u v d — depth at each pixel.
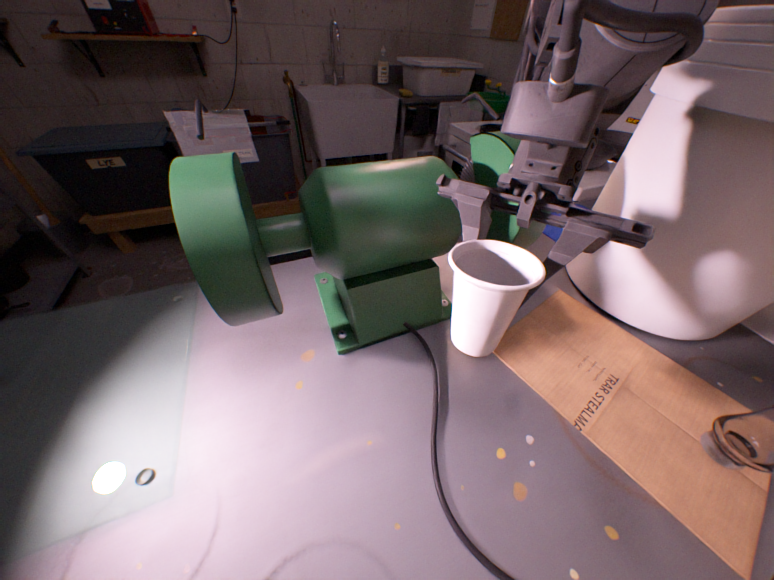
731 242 0.306
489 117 1.960
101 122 1.685
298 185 2.182
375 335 0.377
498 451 0.298
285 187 1.921
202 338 0.384
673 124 0.317
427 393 0.342
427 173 0.306
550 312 0.447
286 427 0.305
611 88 0.168
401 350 0.386
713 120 0.281
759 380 0.377
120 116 1.702
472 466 0.287
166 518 0.245
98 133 1.550
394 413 0.322
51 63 1.460
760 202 0.275
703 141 0.292
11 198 1.317
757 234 0.290
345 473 0.277
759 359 0.403
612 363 0.382
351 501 0.261
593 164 0.867
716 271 0.329
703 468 0.291
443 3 1.975
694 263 0.337
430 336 0.406
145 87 1.663
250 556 0.230
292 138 2.169
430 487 0.272
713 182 0.294
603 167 0.942
